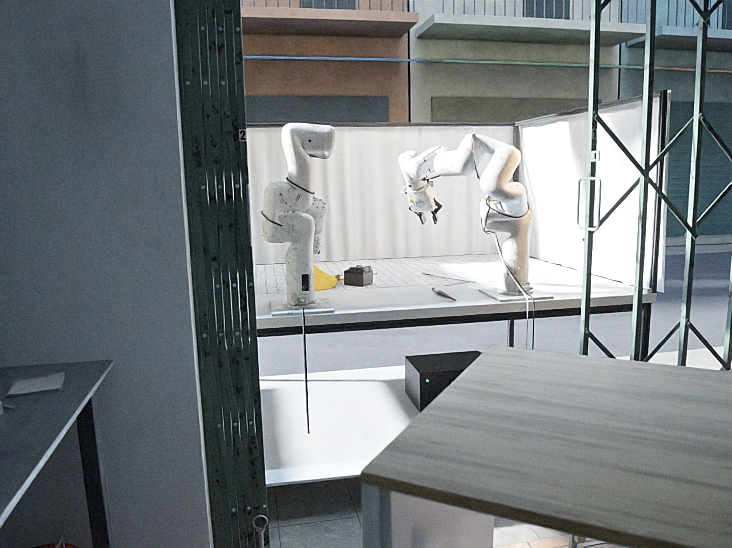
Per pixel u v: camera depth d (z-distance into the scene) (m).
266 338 4.692
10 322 1.349
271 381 3.012
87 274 1.368
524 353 1.168
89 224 1.351
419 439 0.794
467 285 2.327
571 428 0.814
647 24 1.666
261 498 1.639
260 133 2.942
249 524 1.651
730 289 1.878
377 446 2.250
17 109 1.280
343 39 8.806
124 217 1.365
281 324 1.861
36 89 1.282
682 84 10.102
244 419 1.597
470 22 8.259
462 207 3.206
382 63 8.984
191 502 1.511
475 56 9.265
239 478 1.622
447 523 0.989
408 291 2.231
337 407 2.648
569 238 2.711
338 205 3.075
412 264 2.919
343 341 4.558
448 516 0.992
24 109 1.283
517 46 9.379
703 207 10.537
